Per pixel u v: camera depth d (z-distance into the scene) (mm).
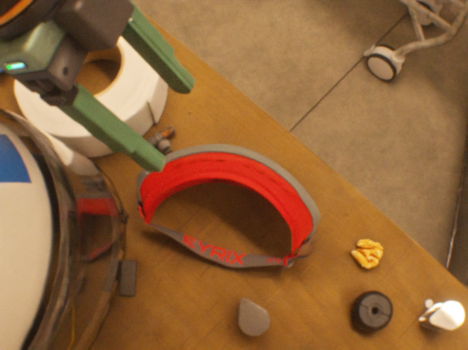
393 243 474
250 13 1634
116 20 255
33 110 455
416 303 454
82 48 263
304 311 451
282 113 1511
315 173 496
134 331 441
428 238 1390
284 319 448
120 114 455
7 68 252
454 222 1397
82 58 264
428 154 1478
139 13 314
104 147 480
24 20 228
